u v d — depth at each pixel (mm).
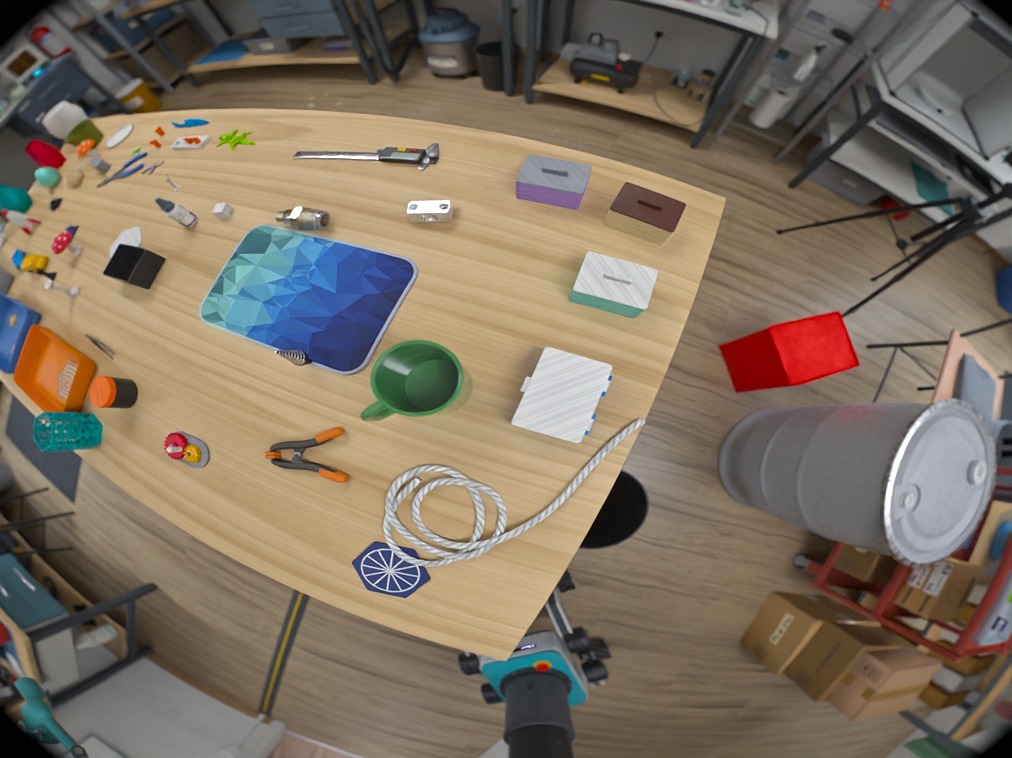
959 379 867
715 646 1199
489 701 868
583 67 1270
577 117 1509
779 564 1246
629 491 1108
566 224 467
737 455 1215
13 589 613
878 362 1353
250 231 468
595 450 431
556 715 637
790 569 1242
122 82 1417
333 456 430
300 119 502
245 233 471
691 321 1374
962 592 606
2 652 413
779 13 820
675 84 1374
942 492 561
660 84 1393
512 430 434
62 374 437
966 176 856
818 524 786
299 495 424
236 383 442
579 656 1134
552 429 391
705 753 1089
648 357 445
